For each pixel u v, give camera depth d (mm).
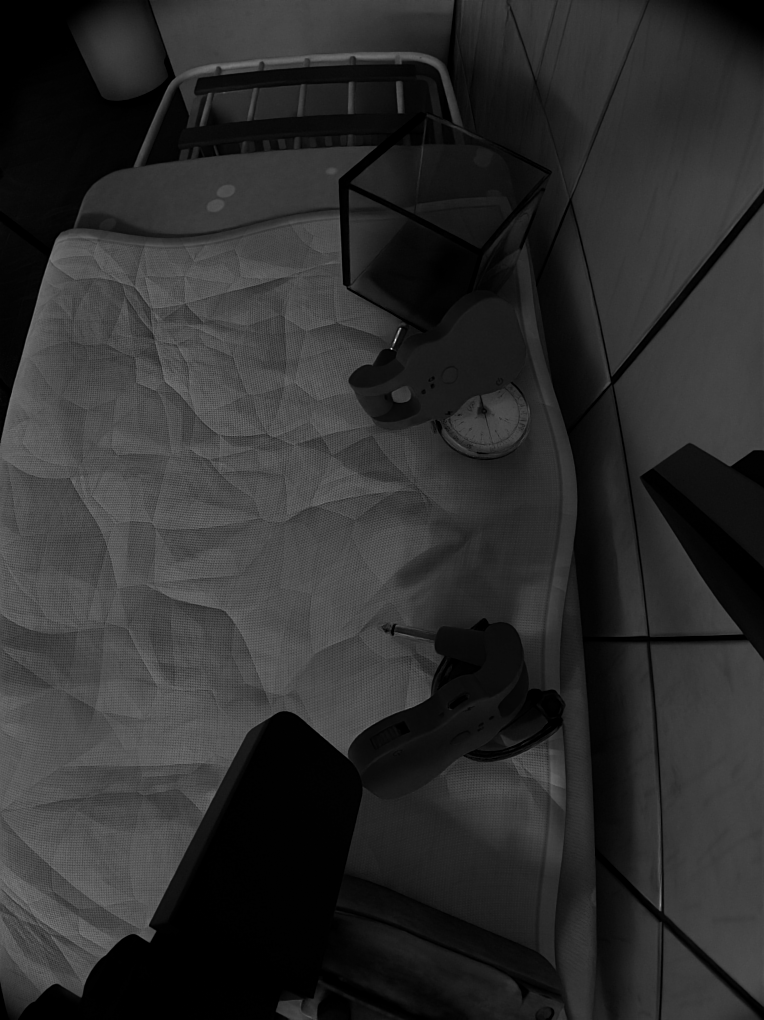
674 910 212
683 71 169
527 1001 183
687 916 200
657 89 191
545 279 388
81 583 242
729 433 182
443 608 246
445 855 221
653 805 242
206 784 225
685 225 193
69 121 1454
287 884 59
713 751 193
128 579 245
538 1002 183
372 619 245
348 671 239
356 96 727
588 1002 207
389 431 266
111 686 232
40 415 251
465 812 225
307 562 250
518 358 234
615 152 244
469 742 193
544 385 274
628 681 278
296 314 281
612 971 271
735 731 179
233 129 331
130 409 264
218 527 252
